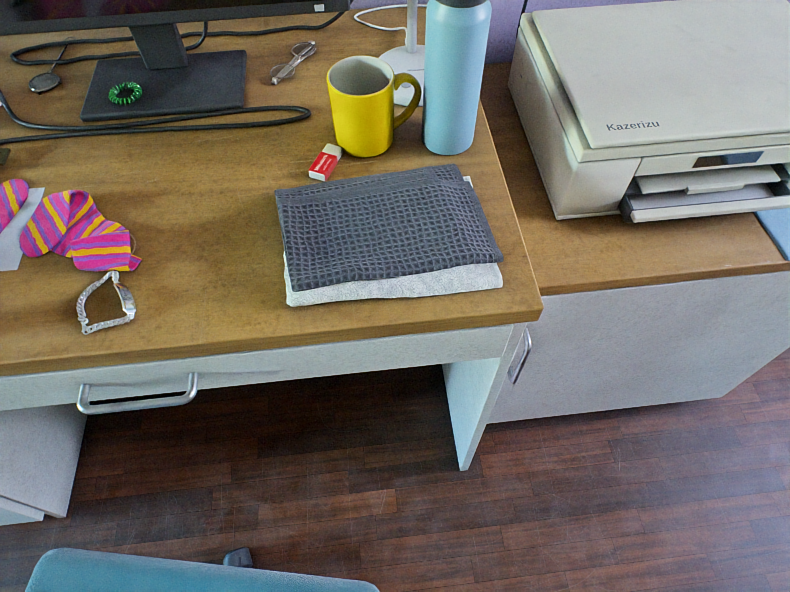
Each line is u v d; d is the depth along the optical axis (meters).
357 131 0.642
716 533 1.114
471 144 0.694
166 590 0.665
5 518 1.030
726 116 0.678
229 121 0.723
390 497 1.160
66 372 0.565
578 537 1.113
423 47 0.784
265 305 0.563
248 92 0.757
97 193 0.653
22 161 0.685
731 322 0.879
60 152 0.694
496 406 1.097
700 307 0.821
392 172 0.656
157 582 0.670
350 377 1.315
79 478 1.189
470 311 0.556
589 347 0.900
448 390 1.250
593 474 1.182
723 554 1.093
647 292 0.762
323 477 1.185
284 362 0.601
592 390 1.080
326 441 1.229
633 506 1.145
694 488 1.164
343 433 1.239
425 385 1.301
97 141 0.704
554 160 0.759
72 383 0.587
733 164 0.715
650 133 0.662
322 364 0.616
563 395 1.086
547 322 0.806
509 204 0.637
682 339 0.915
